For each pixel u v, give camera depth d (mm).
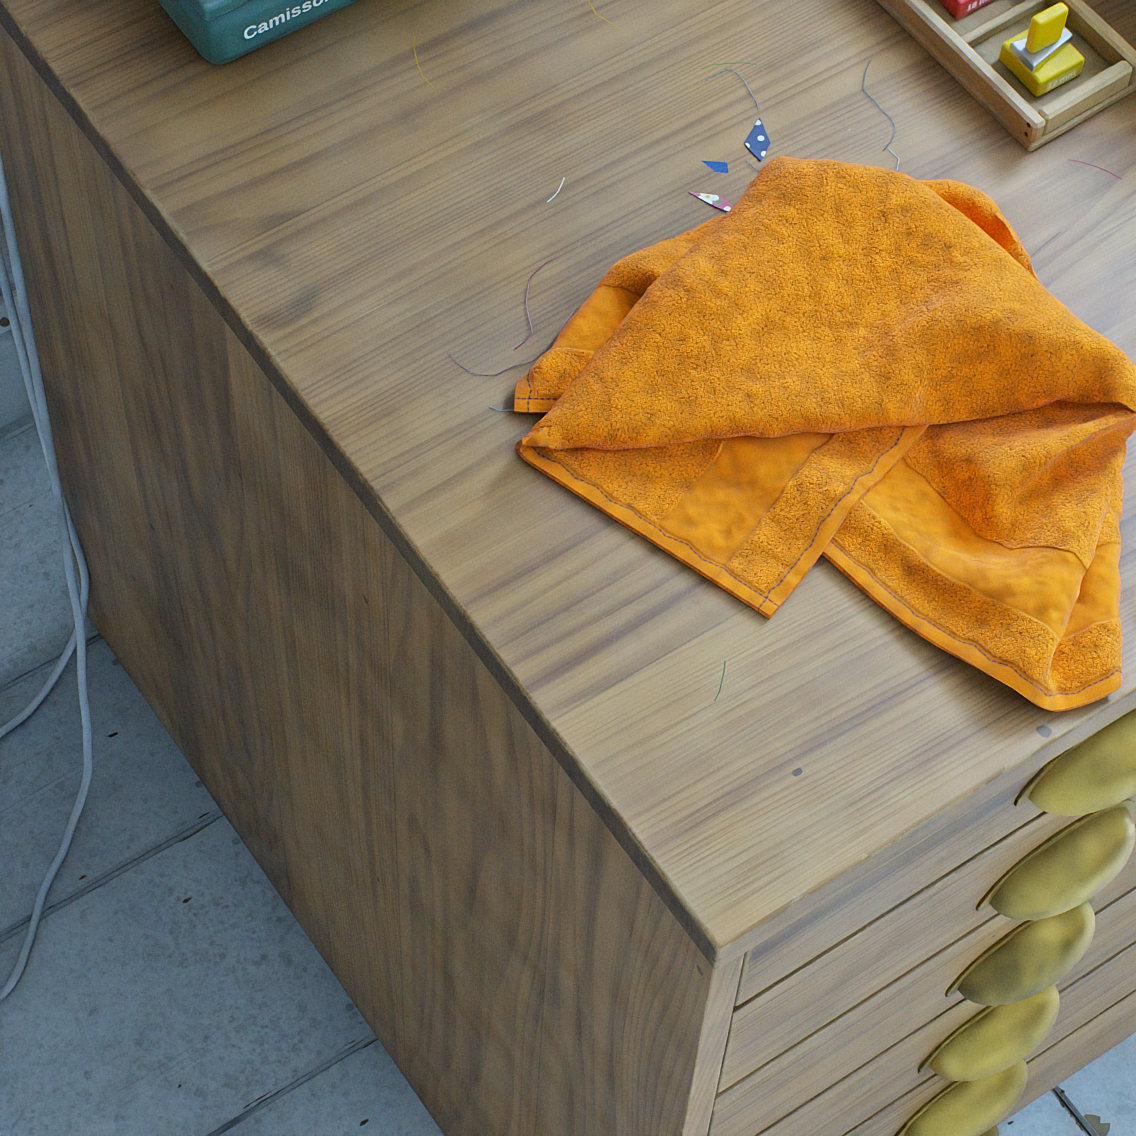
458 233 1445
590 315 1401
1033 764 1321
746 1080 1488
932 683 1325
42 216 1714
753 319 1382
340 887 1916
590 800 1308
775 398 1366
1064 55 1492
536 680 1319
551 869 1463
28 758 2161
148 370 1676
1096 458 1366
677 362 1375
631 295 1410
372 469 1373
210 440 1631
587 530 1360
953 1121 1774
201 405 1610
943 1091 1770
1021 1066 1798
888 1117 1741
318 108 1481
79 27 1503
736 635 1334
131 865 2124
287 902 2096
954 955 1549
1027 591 1321
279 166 1462
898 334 1378
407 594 1444
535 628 1332
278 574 1648
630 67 1502
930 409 1379
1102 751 1384
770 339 1381
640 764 1299
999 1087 1782
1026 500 1357
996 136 1488
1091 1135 2047
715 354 1376
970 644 1324
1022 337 1360
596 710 1312
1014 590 1322
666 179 1466
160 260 1535
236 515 1665
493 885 1576
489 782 1483
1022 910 1493
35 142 1642
